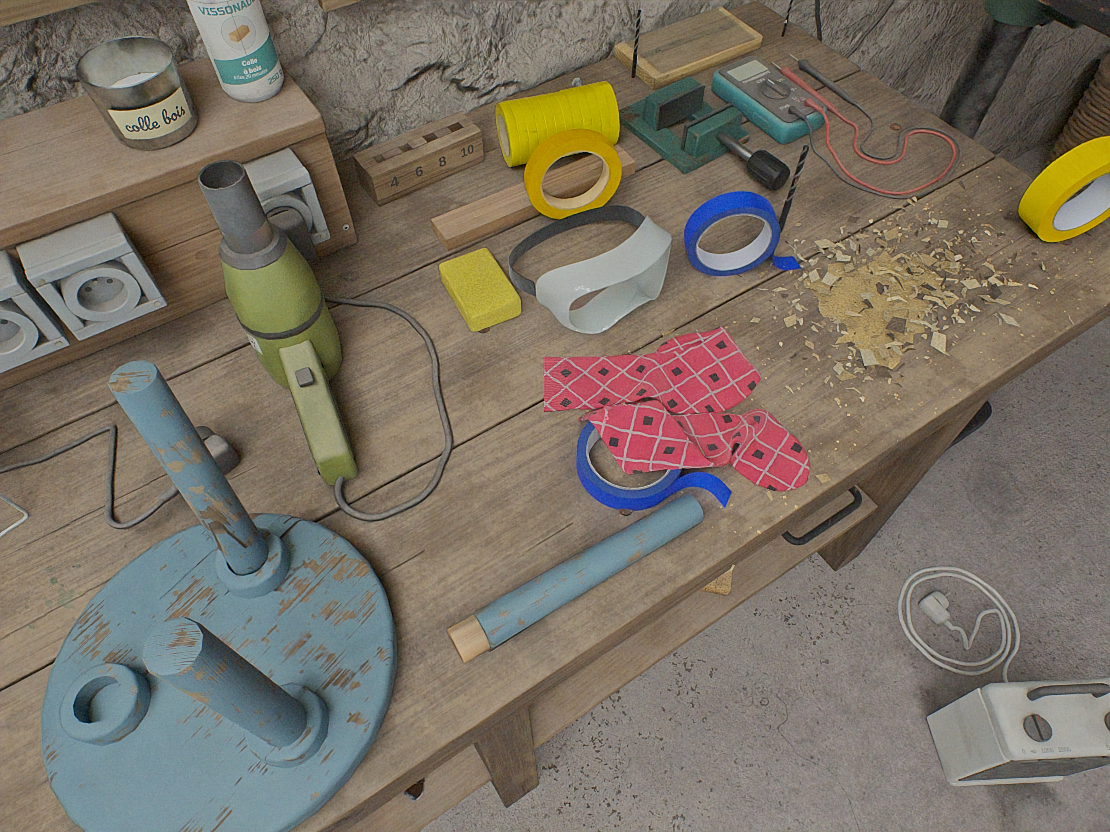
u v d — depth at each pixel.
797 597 1.549
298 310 0.672
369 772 0.563
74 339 0.759
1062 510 1.658
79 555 0.661
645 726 1.411
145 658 0.347
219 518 0.535
